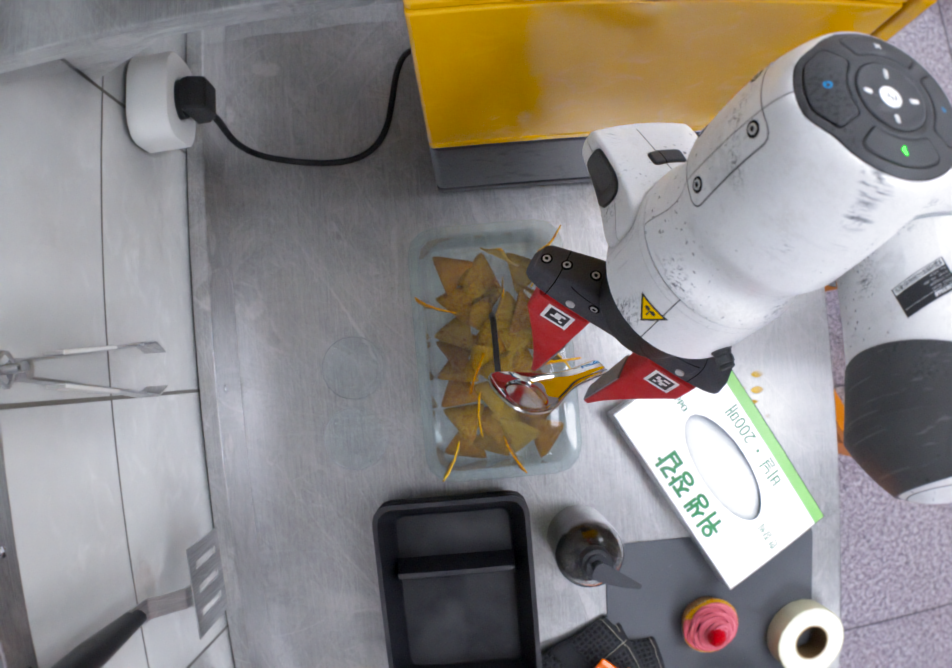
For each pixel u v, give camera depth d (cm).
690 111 63.1
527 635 81.7
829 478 88.1
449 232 89.4
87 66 54.5
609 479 88.2
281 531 88.1
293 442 88.5
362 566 87.9
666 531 88.0
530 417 86.6
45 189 49.9
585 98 58.4
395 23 90.4
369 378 88.7
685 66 52.2
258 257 89.3
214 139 84.7
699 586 87.4
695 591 87.4
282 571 87.9
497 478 88.3
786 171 27.5
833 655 82.8
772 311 35.7
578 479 88.2
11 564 39.3
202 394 79.7
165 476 68.3
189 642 67.7
